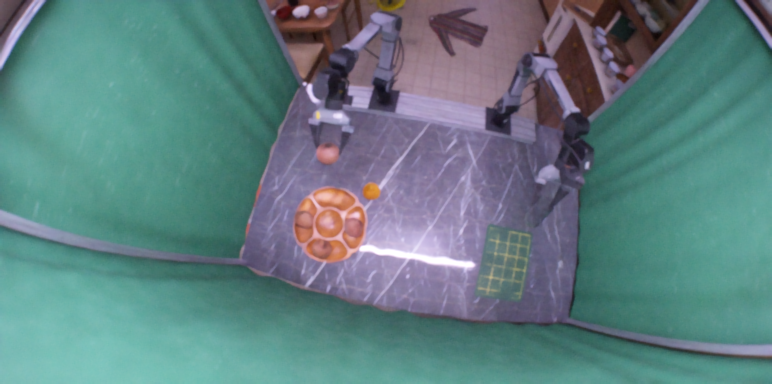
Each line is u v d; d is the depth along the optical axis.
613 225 0.707
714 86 0.240
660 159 0.497
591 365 0.321
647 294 0.441
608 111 0.809
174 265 0.523
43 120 0.139
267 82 0.944
